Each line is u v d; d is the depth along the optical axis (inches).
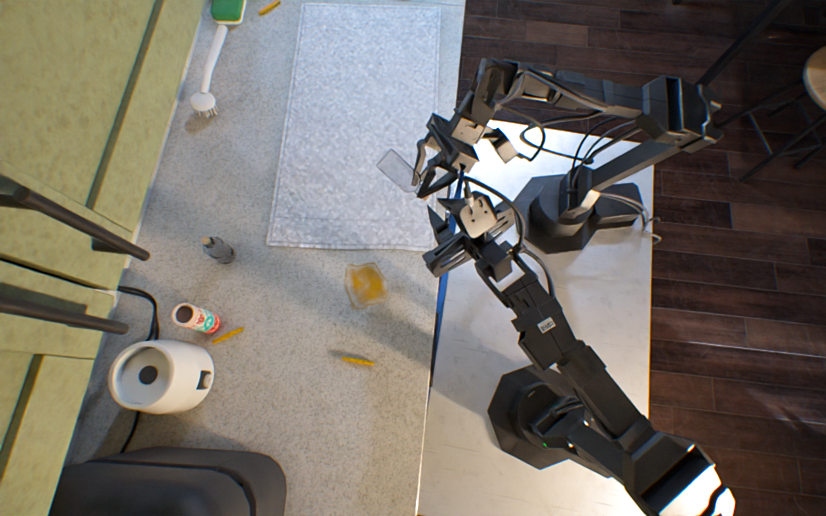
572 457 36.43
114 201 15.27
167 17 17.07
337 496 30.80
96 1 13.93
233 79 40.53
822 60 62.53
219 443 31.76
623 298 40.56
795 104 81.48
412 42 41.52
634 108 25.77
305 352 33.58
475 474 36.38
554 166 44.36
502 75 24.69
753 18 87.05
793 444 65.01
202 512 19.91
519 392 36.48
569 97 23.54
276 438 31.86
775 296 71.28
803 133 66.03
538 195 40.47
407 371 33.19
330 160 38.01
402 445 31.73
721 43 85.34
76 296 14.01
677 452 20.86
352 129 38.88
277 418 32.24
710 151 78.71
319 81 40.29
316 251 35.86
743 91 82.27
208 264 35.54
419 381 32.99
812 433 65.44
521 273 41.22
